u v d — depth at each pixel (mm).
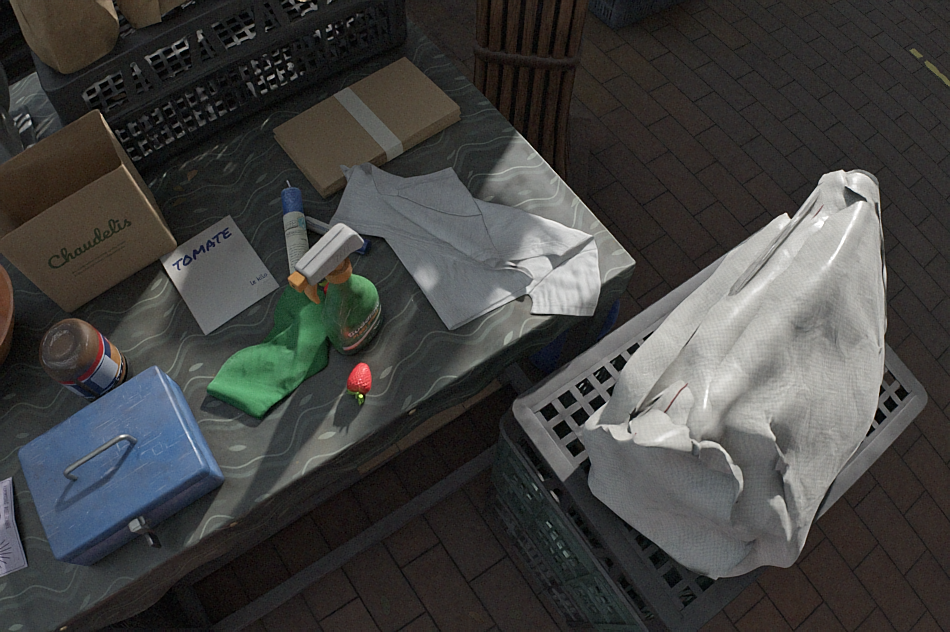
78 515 687
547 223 940
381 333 879
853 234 716
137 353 858
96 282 872
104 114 858
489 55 1429
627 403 784
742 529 677
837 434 714
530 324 888
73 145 810
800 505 698
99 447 693
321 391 842
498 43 1399
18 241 725
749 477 666
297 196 922
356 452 837
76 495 697
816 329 687
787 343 671
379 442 858
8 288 825
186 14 837
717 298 800
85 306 887
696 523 765
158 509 723
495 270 919
